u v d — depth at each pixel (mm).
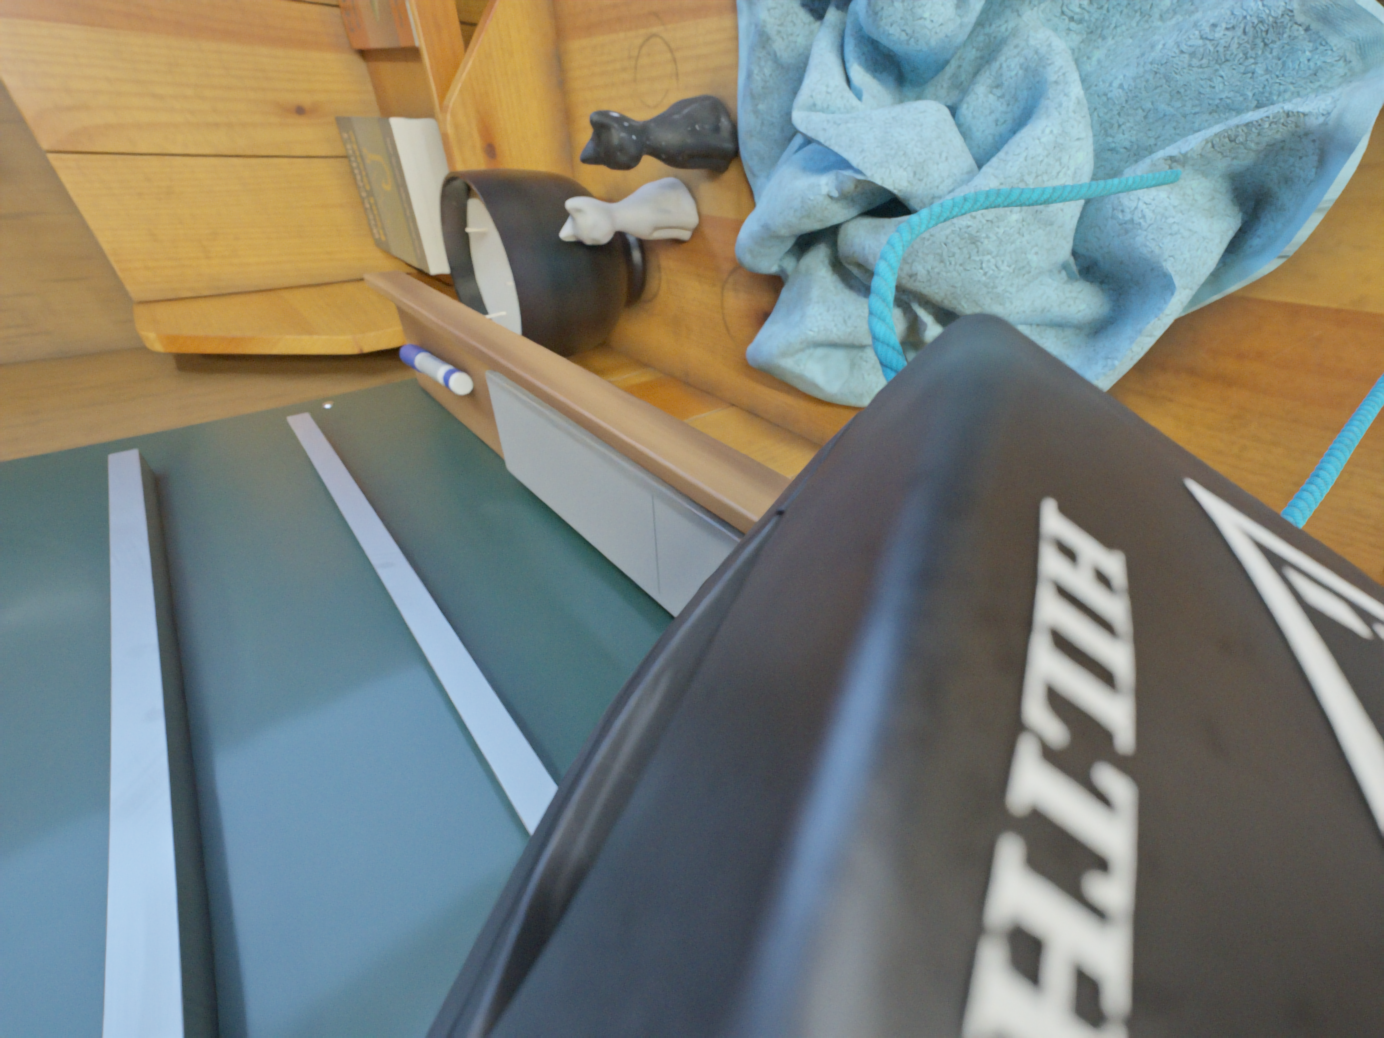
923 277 285
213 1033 164
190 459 440
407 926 186
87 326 672
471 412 461
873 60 295
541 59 541
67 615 303
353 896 194
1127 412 61
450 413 514
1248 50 207
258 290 739
